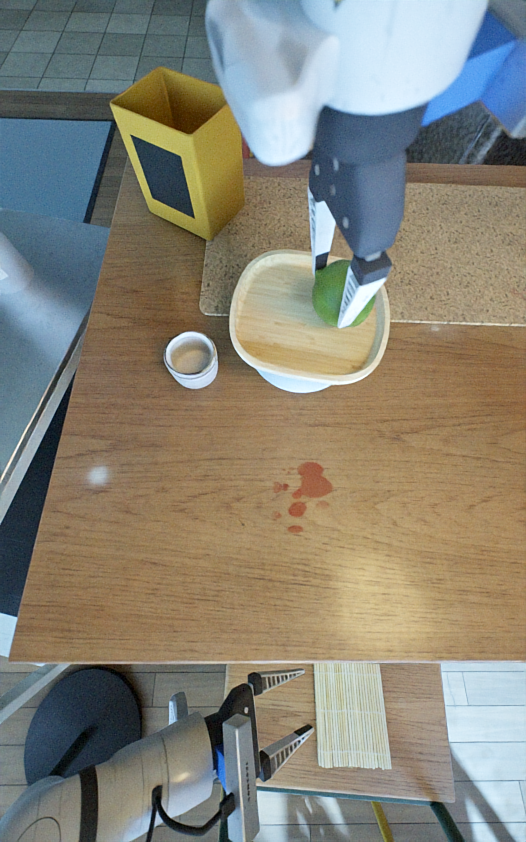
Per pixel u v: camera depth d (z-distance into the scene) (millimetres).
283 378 366
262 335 327
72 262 606
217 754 345
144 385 373
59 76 1916
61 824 262
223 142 367
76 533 313
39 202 1514
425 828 774
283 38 117
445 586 303
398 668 515
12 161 1617
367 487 336
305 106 108
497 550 316
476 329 412
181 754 333
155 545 311
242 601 295
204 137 339
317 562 308
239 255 444
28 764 785
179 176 378
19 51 2008
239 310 336
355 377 300
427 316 413
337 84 123
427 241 462
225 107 342
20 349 535
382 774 468
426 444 354
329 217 251
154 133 347
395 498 332
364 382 380
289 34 116
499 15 138
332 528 320
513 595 302
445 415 367
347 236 192
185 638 284
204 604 294
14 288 571
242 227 464
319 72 112
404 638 287
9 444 476
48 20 2158
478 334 409
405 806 787
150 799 303
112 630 285
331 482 337
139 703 846
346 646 284
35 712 837
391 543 316
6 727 825
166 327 403
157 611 291
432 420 365
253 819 301
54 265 603
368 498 331
